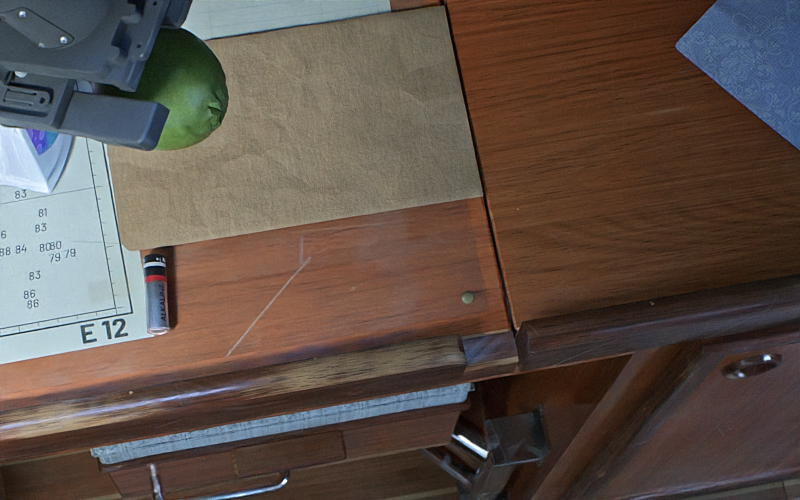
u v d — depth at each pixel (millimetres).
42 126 715
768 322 1009
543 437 1470
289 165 1011
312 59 1027
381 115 1019
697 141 1021
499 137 1020
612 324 967
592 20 1039
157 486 1453
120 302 993
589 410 1278
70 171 1012
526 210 1010
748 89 1028
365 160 1012
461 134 1017
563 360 1008
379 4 1039
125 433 986
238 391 956
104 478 1827
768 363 1151
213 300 994
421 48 1029
